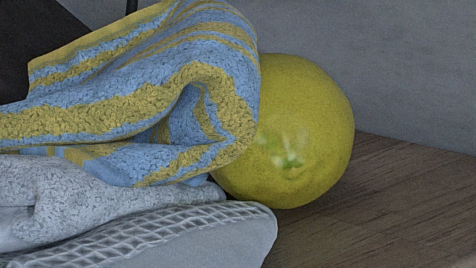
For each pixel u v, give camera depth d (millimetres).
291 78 548
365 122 697
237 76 514
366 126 697
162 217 495
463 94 633
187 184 578
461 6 620
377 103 685
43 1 793
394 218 552
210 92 510
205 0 585
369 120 694
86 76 612
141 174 508
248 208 526
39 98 523
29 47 730
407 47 657
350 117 563
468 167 613
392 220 549
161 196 531
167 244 472
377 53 676
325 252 519
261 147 535
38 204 485
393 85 672
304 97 541
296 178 533
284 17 730
